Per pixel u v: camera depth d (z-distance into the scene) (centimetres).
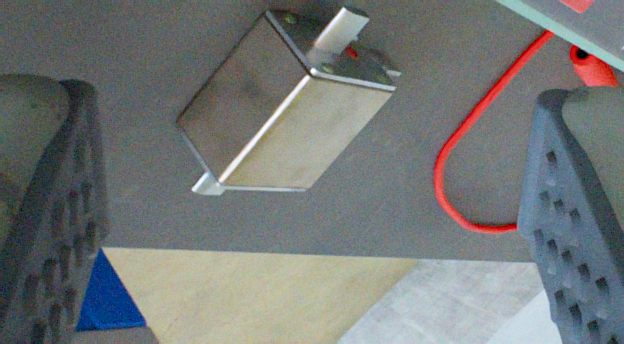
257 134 32.4
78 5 27.7
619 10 35.1
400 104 42.8
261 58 32.5
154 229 38.3
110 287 47.2
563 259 8.7
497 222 60.8
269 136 32.5
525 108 51.0
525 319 283.6
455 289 292.9
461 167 51.6
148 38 30.4
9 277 6.8
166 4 29.8
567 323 8.6
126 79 31.1
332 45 33.4
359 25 33.5
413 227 53.5
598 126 9.0
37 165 7.8
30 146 7.9
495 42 43.9
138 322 46.8
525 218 10.1
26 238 7.2
